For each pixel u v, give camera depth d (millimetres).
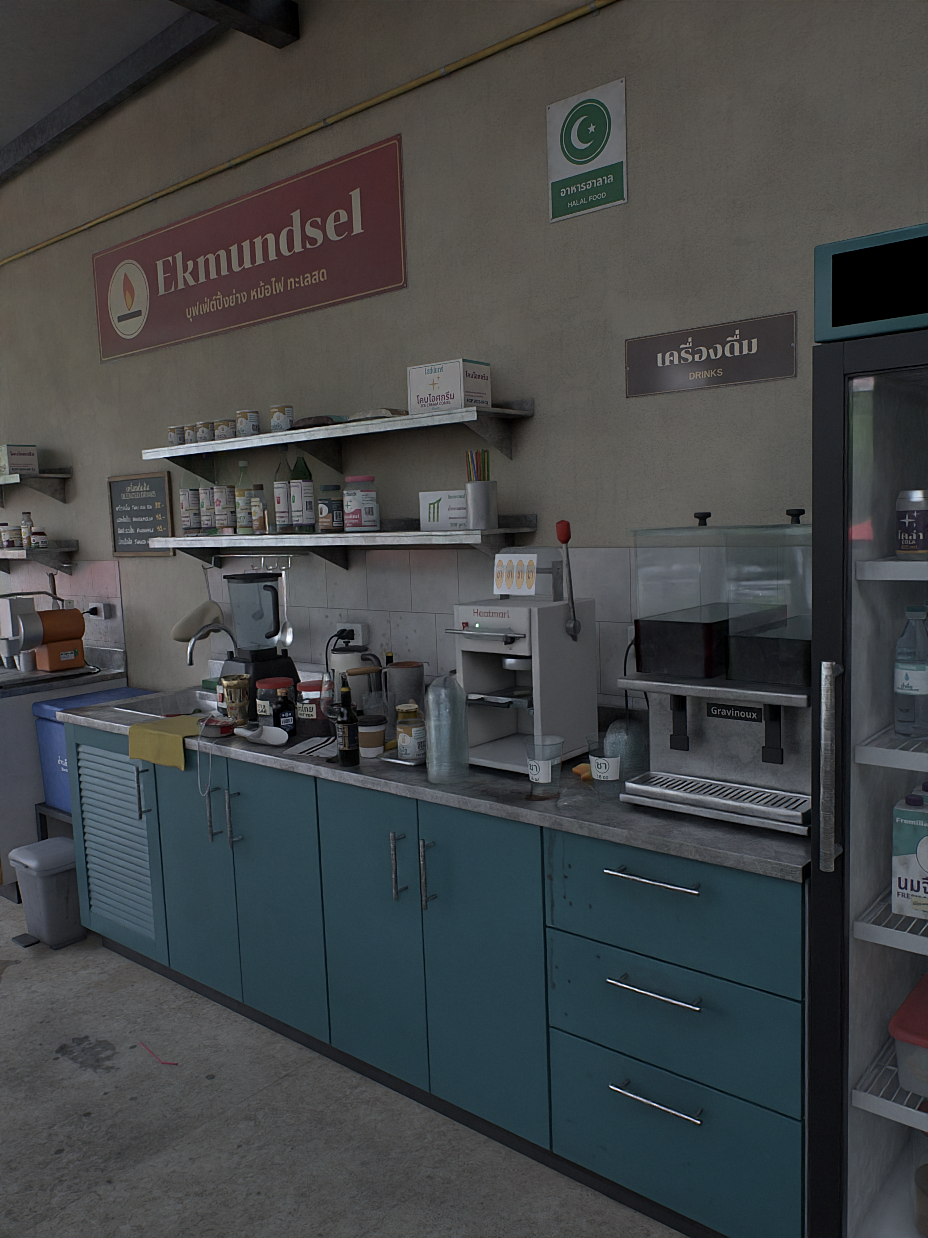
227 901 2798
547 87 2532
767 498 2272
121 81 3573
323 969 2545
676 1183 1900
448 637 2964
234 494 3394
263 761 2581
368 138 2957
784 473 2239
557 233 2561
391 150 2898
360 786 2372
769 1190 1770
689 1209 1887
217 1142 2340
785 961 1701
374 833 2358
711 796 1888
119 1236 2041
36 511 4571
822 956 1618
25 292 4411
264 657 3070
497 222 2682
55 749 3745
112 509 4116
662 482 2443
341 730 2400
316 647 3368
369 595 3169
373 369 3050
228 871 2778
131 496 4009
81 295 4107
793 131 2141
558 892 2010
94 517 4238
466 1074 2244
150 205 3718
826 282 1498
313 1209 2100
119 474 4070
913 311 1422
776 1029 1726
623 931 1916
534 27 2514
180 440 3480
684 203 2324
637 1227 2012
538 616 2236
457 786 2205
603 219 2469
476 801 2103
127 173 3793
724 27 2215
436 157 2795
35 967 3316
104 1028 2894
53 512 4468
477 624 2338
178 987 3134
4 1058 2749
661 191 2358
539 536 2707
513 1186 2148
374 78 2914
